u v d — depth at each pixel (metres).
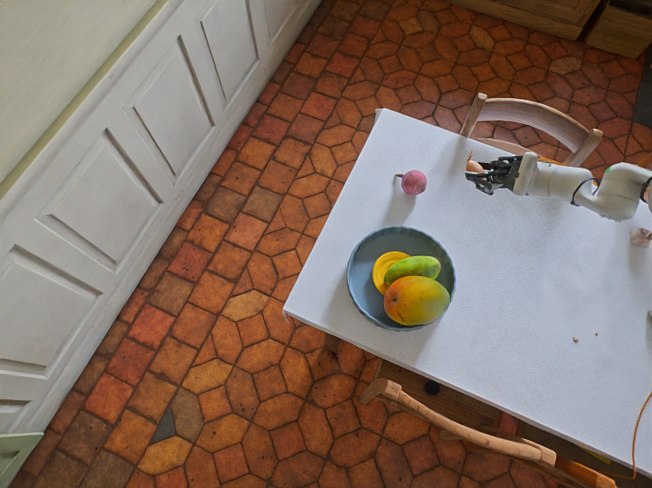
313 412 1.704
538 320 1.065
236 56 1.937
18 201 1.162
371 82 2.339
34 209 1.227
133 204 1.660
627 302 1.083
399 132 1.278
